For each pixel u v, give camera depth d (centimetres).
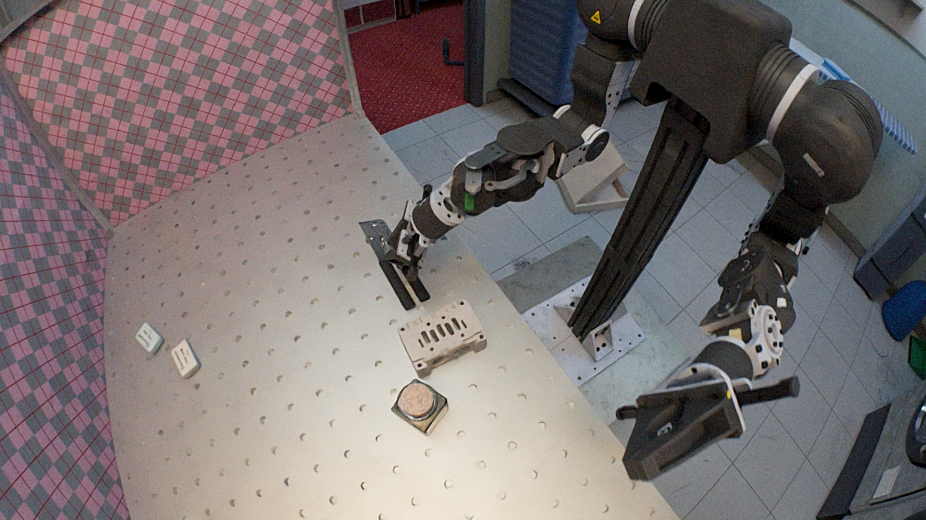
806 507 80.2
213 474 42.8
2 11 32.6
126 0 44.7
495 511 42.1
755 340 25.1
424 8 347.1
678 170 42.5
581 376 79.6
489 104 228.6
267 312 60.7
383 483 44.5
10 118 36.0
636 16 35.8
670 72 34.4
